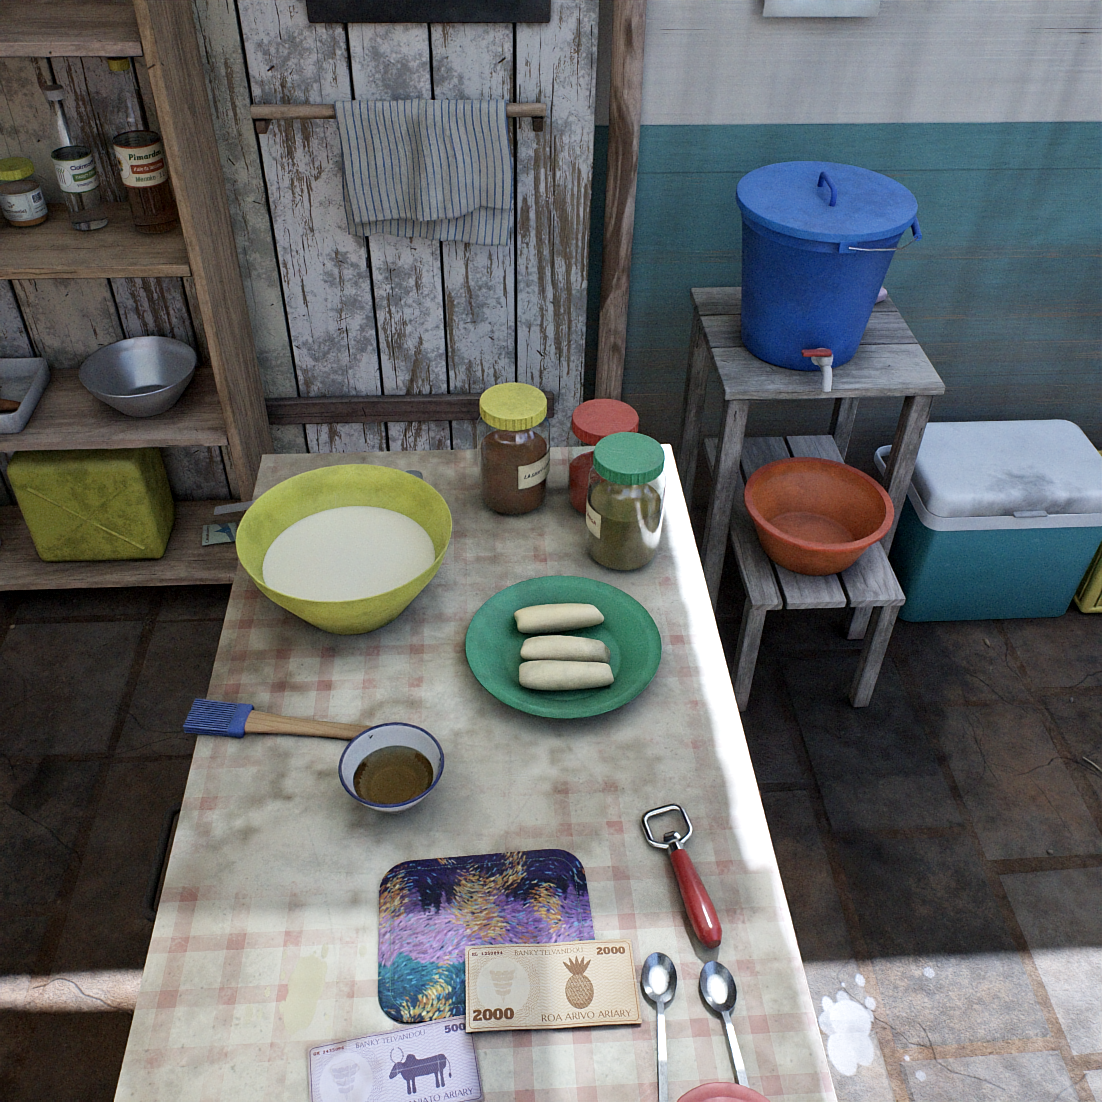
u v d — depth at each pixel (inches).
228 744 40.33
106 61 74.96
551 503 51.49
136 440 81.81
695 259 89.27
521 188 82.79
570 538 49.57
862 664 84.63
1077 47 80.16
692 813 38.33
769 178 75.04
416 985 33.29
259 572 44.00
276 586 43.67
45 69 75.05
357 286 87.25
